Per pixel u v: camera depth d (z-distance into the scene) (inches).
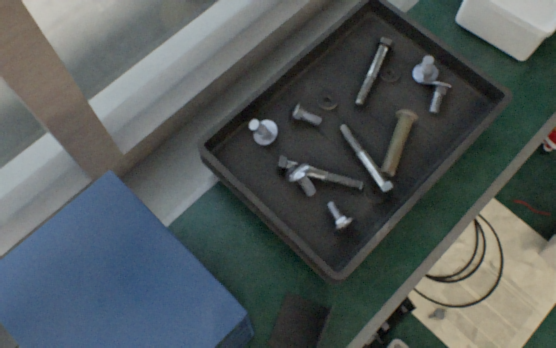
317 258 20.70
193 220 23.73
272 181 23.06
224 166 22.25
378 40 25.33
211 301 14.81
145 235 15.55
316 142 23.81
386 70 25.07
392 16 25.74
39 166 31.10
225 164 23.37
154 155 31.41
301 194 22.83
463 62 24.33
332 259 21.72
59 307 14.73
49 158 31.31
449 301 38.51
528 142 25.34
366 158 22.70
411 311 37.74
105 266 15.18
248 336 21.63
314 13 35.04
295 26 34.22
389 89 24.91
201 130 32.08
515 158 24.99
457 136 23.96
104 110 32.59
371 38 26.05
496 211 41.23
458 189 24.36
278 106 24.53
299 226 22.27
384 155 23.55
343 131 23.52
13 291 14.89
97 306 14.74
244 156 23.52
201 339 14.41
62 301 14.79
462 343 37.37
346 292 22.50
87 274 15.09
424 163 23.43
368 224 22.31
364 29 26.26
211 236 23.44
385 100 24.68
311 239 22.05
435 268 39.46
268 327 21.93
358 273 22.82
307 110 24.45
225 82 32.24
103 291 14.90
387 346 37.28
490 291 38.64
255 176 23.15
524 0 25.43
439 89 24.01
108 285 14.97
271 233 23.51
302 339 21.65
